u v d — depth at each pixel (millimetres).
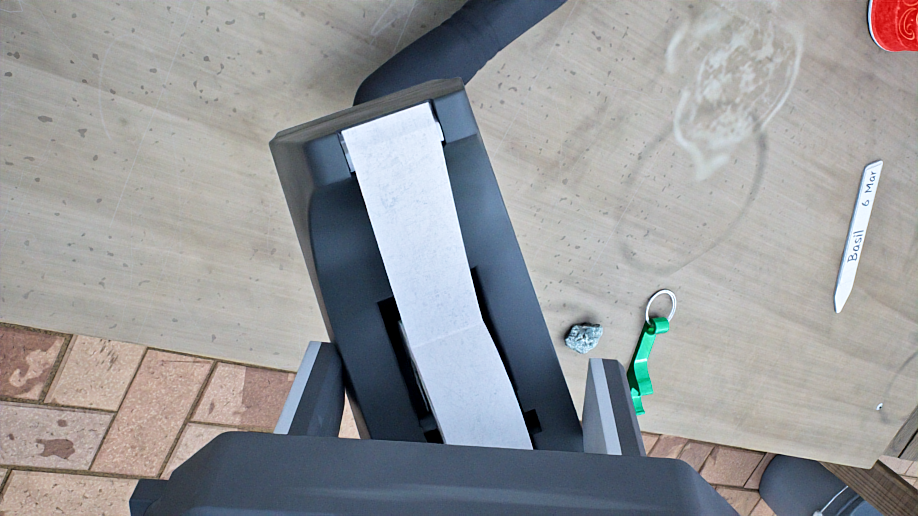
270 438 197
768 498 2522
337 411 253
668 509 183
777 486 2484
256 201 427
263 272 447
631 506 184
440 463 192
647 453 2209
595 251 553
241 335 458
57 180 378
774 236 632
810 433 789
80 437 1428
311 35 402
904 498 1806
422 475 189
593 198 531
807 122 592
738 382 697
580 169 516
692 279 611
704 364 664
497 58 454
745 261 630
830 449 821
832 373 759
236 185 418
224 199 419
